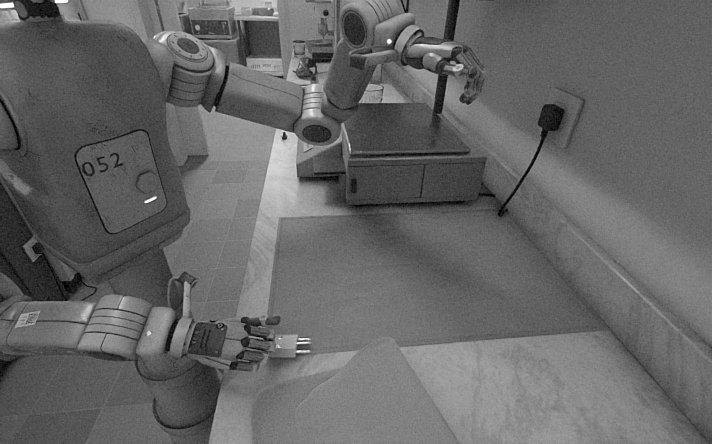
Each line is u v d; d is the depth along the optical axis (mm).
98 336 356
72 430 1235
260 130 3734
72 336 372
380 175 728
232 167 2986
